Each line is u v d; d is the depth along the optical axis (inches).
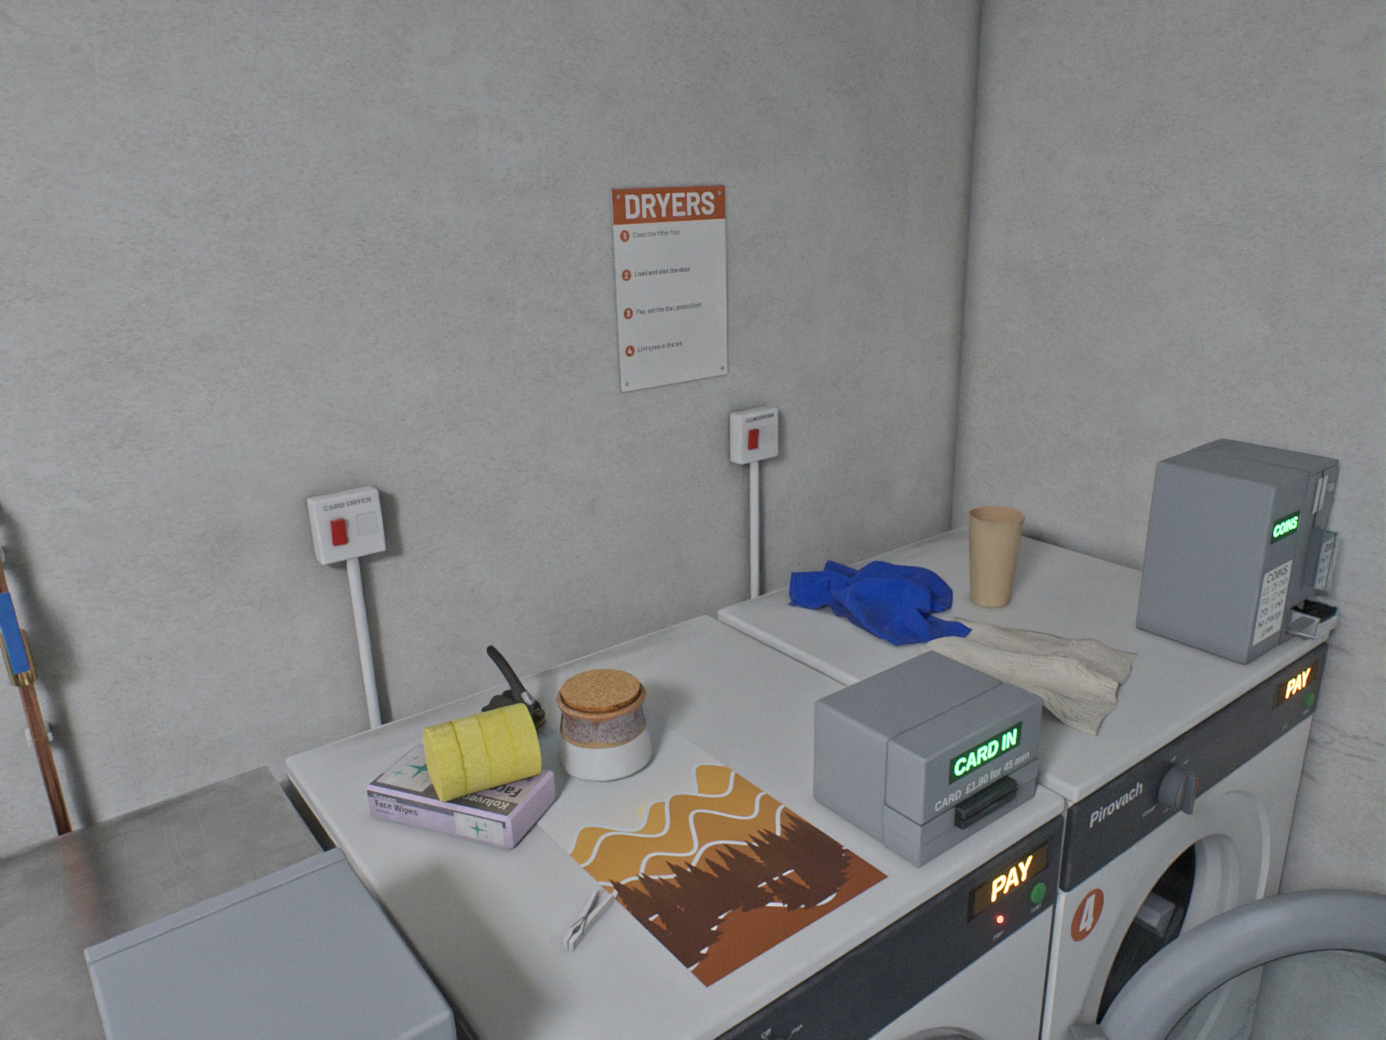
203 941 30.79
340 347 50.07
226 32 43.82
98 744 47.66
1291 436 61.50
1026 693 44.02
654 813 44.87
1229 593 56.39
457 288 53.04
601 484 61.71
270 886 33.16
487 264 53.74
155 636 48.05
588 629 63.80
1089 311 70.33
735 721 52.31
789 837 43.01
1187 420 66.44
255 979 29.27
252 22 44.33
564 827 44.07
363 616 53.26
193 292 45.48
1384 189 54.94
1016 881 44.14
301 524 51.03
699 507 67.00
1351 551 60.20
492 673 60.20
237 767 52.05
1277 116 58.34
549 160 54.47
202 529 48.18
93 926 38.93
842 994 37.97
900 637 60.83
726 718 52.62
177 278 44.96
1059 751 48.87
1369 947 49.06
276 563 50.73
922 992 41.57
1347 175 56.18
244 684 51.23
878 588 63.93
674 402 63.61
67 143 41.33
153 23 42.13
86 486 44.75
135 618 47.31
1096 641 58.34
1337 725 63.01
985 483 80.71
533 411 57.60
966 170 75.00
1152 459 68.98
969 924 42.59
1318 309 58.80
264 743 52.62
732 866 41.31
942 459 81.63
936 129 72.02
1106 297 69.10
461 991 35.35
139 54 42.09
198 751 50.62
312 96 46.53
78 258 42.52
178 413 46.31
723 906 39.06
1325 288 58.28
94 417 44.29
